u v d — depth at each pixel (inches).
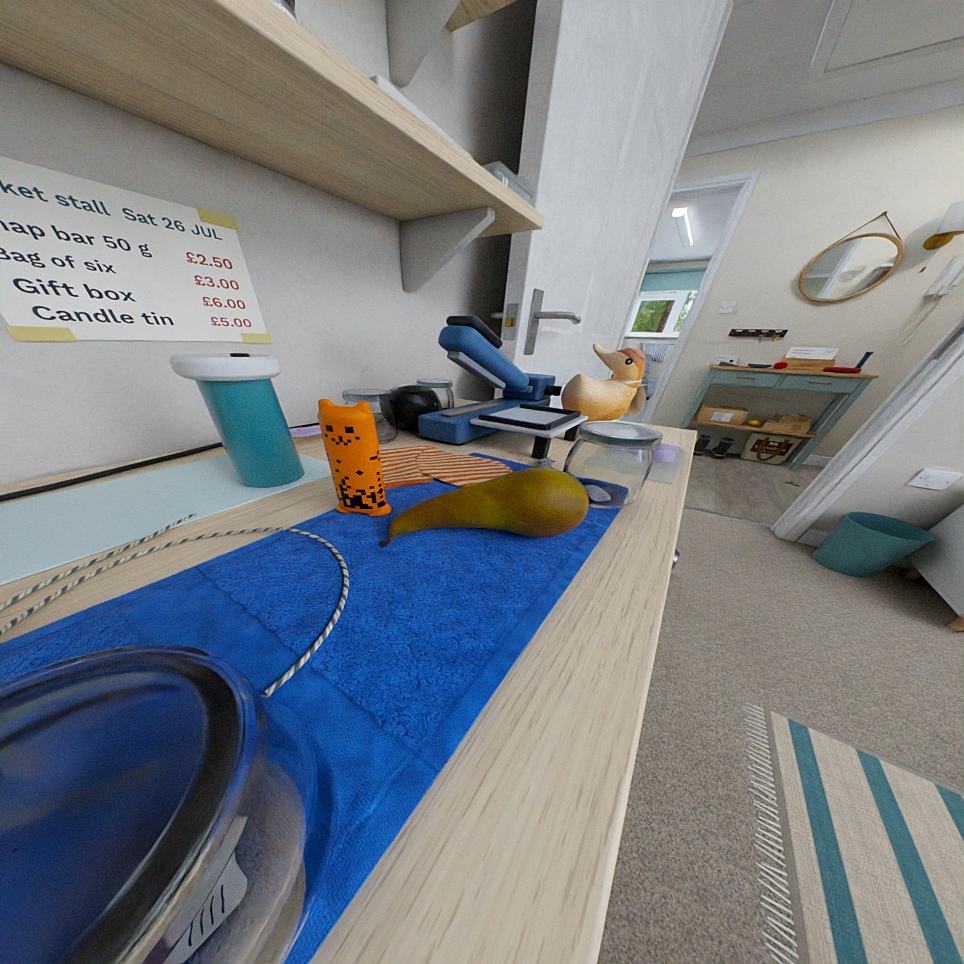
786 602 42.15
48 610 6.31
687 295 190.24
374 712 4.67
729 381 85.74
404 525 8.45
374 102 10.03
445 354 28.28
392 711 4.69
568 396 19.73
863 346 77.23
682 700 30.05
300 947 2.86
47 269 10.54
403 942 2.98
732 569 48.08
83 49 8.22
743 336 86.70
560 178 21.71
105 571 7.37
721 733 27.58
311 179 14.73
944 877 20.33
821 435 81.89
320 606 6.45
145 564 7.63
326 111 10.19
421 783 3.94
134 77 9.08
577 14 17.05
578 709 4.93
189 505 10.15
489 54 20.22
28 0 7.02
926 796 24.03
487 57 20.19
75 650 5.39
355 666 5.31
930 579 41.73
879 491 47.21
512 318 24.98
